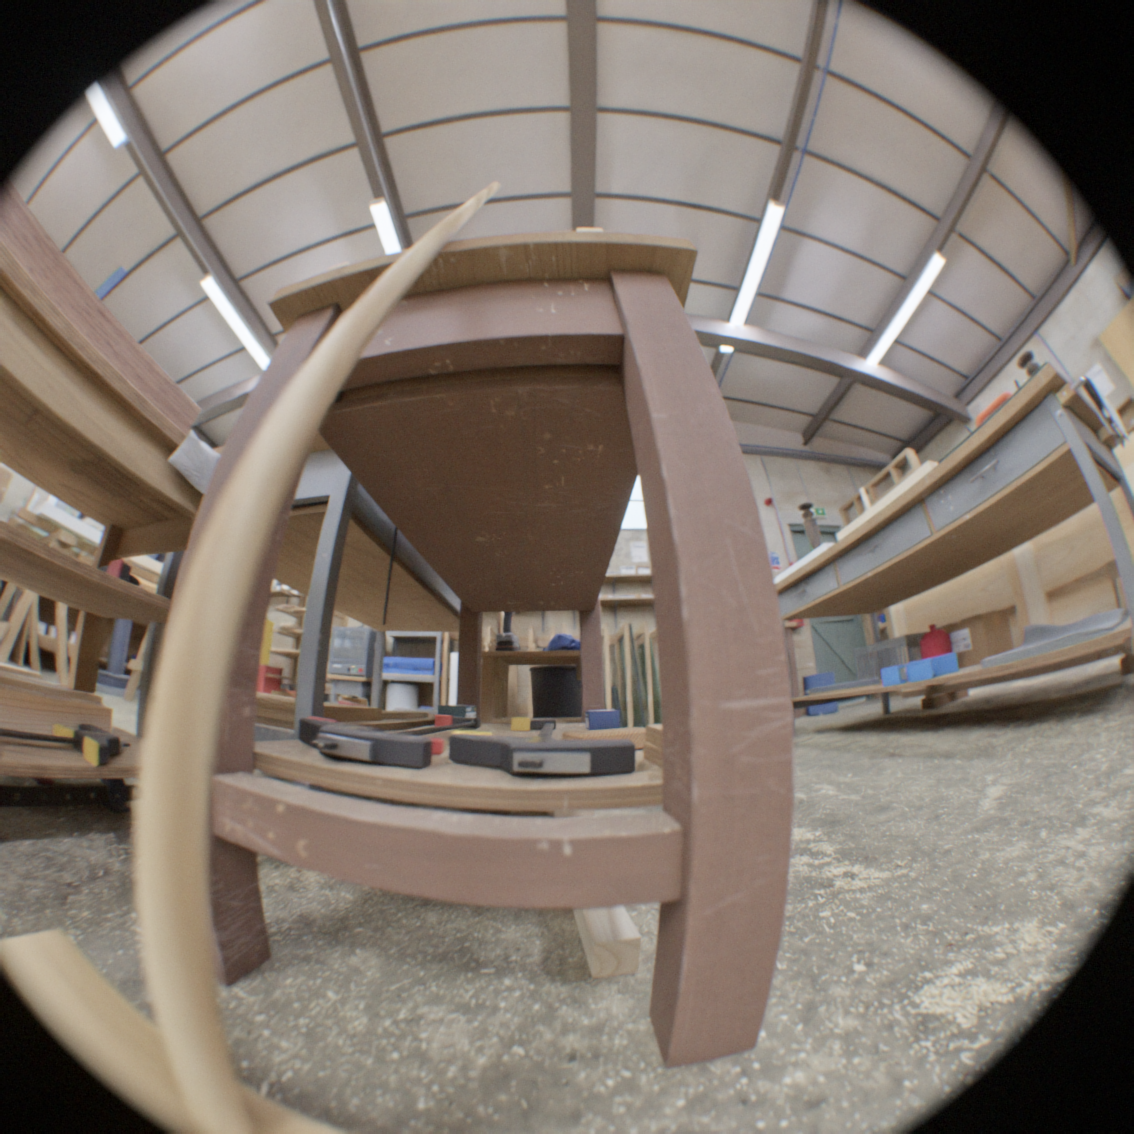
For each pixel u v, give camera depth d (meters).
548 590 1.032
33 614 0.826
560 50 0.783
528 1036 0.149
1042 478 0.391
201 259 1.527
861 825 0.423
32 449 0.251
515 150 1.527
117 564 0.323
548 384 0.362
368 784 0.246
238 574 0.102
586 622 1.232
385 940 0.264
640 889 0.168
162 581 0.662
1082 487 0.332
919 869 0.228
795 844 0.442
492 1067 0.114
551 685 1.653
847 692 1.251
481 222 2.085
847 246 1.674
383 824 0.188
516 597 1.096
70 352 0.164
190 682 0.079
